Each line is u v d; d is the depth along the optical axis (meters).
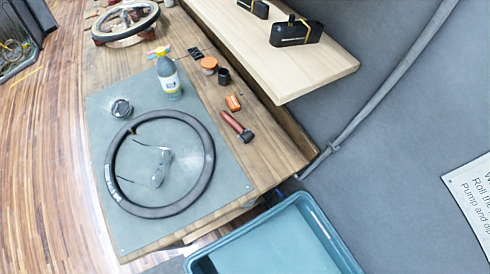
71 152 1.415
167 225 0.486
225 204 0.529
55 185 1.252
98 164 0.549
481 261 0.187
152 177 0.548
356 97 0.374
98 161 0.554
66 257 0.999
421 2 0.183
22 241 0.958
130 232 0.464
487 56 0.136
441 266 0.278
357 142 0.422
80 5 2.876
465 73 0.171
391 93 0.297
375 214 0.446
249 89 0.743
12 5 1.369
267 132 0.656
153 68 0.769
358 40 0.309
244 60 0.304
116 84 0.717
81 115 1.609
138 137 0.609
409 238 0.356
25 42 2.147
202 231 1.031
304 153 0.613
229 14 0.369
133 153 0.580
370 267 0.538
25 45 2.119
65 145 1.440
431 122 0.246
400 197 0.355
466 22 0.143
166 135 0.620
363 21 0.281
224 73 0.740
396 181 0.354
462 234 0.226
